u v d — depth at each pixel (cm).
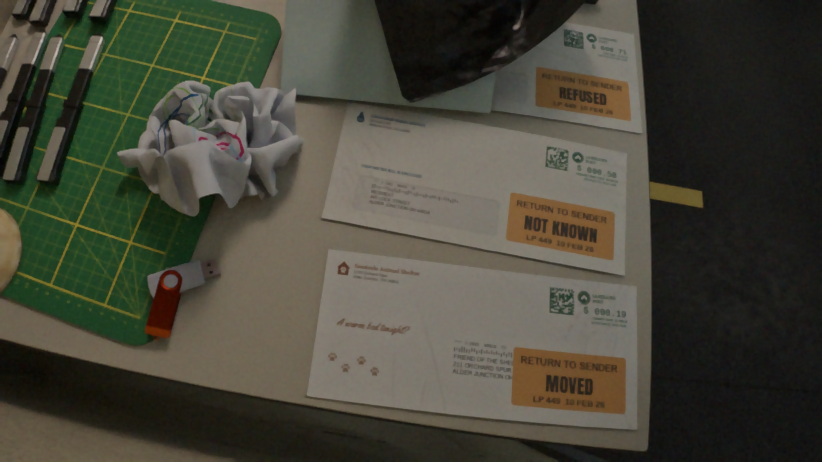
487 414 32.1
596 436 31.9
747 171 126.5
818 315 114.0
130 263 34.7
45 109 38.5
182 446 37.0
